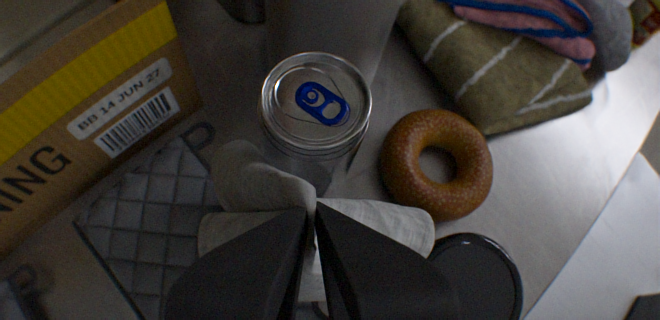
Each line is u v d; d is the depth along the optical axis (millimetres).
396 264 84
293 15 253
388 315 69
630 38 372
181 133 341
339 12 239
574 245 343
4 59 278
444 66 362
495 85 345
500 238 338
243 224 173
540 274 330
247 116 354
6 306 247
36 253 288
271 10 271
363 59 301
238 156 218
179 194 295
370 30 266
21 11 290
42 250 290
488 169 325
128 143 309
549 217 350
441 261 249
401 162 315
